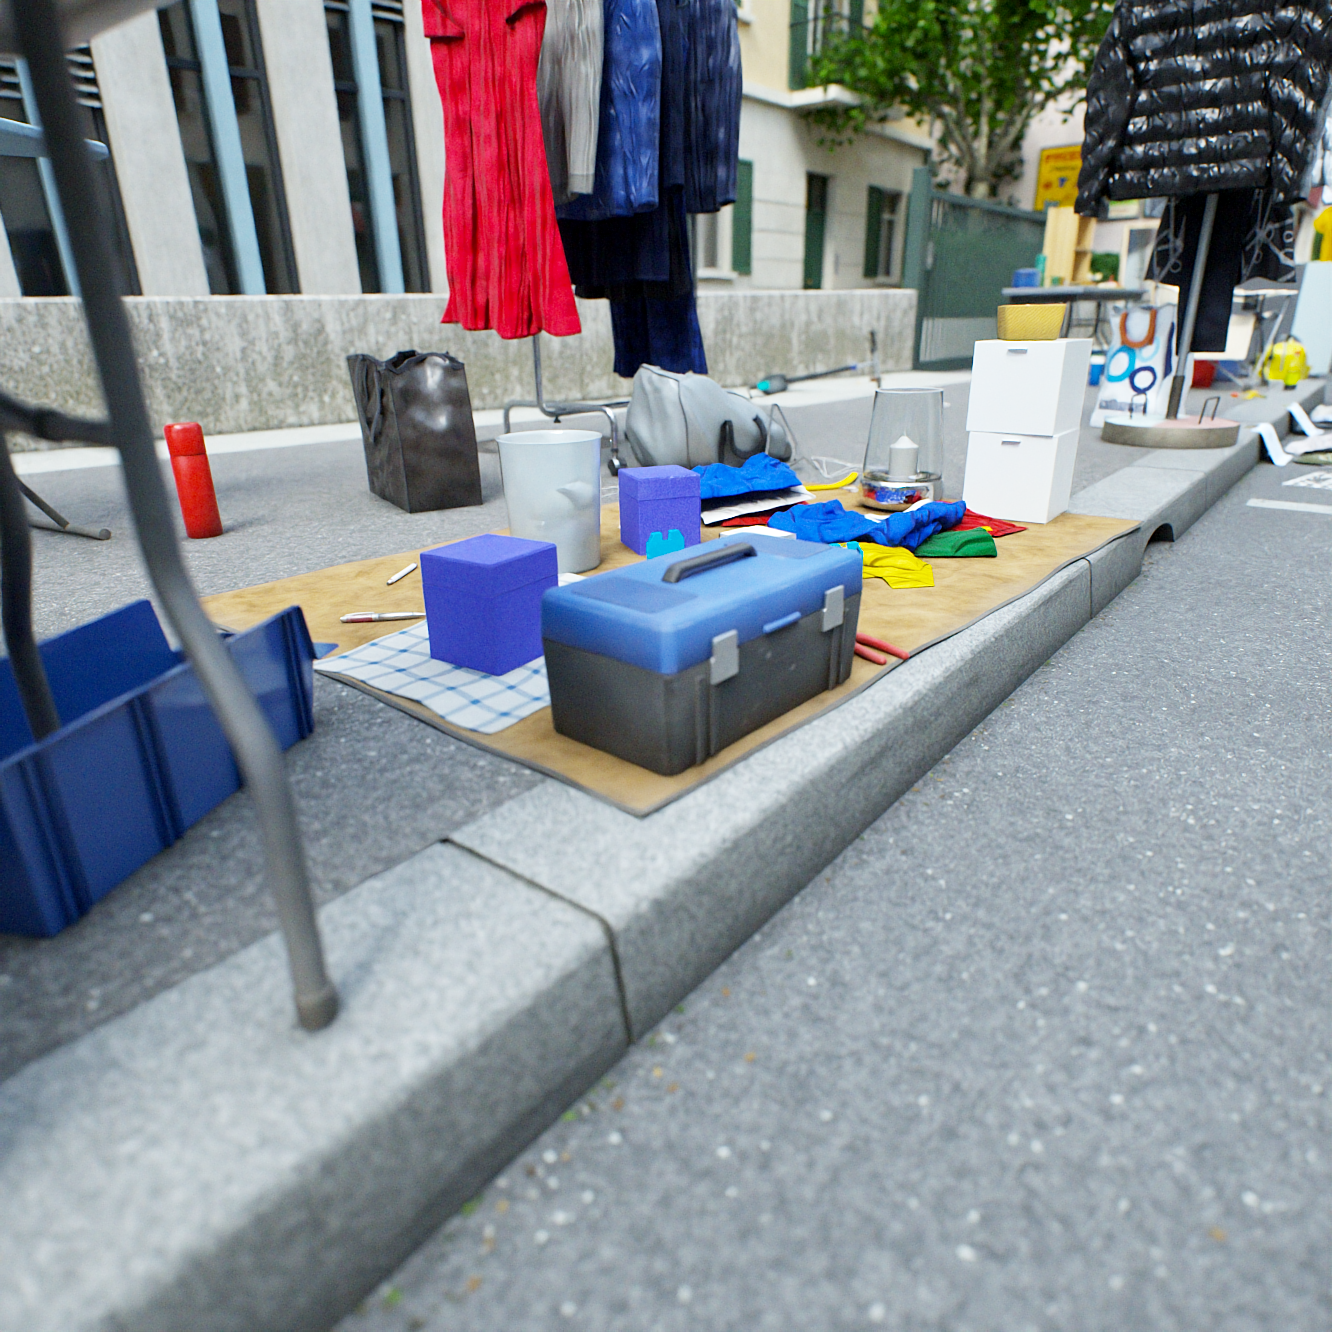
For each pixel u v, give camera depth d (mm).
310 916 612
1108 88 2951
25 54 465
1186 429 3126
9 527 738
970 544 1811
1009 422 2053
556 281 2511
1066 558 1775
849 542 1609
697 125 2974
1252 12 2690
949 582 1649
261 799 569
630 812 905
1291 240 3004
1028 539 1944
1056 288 6697
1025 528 2024
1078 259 7763
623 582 1034
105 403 532
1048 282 7456
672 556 1149
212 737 925
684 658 925
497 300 2642
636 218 2837
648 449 2747
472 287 2725
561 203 2728
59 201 491
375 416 2344
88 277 505
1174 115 2891
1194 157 2881
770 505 2112
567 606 992
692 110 2975
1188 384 3534
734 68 2826
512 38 2371
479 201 2587
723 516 2108
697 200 3071
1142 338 3529
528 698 1179
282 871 590
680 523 1881
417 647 1372
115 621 1041
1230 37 2735
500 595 1222
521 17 2325
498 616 1226
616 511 2310
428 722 1117
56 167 484
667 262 2838
